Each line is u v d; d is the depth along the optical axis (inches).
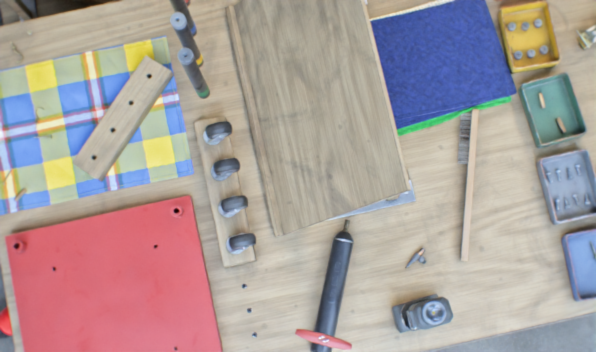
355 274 65.52
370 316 65.02
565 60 68.14
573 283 64.44
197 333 63.76
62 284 64.34
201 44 68.40
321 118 61.62
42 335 63.75
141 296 64.19
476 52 67.44
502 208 66.29
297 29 62.94
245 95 67.18
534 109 67.40
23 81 67.92
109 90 67.79
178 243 64.81
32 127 67.34
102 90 67.79
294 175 64.18
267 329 64.88
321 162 61.90
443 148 67.04
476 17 67.89
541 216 66.19
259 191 66.54
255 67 66.82
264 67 66.01
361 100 58.56
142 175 66.72
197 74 60.50
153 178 66.68
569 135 67.06
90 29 68.62
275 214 65.55
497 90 66.96
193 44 61.96
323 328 63.19
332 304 63.47
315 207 62.67
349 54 59.15
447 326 64.89
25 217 66.25
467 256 64.65
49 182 66.65
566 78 66.98
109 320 63.92
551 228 66.04
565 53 68.23
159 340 63.68
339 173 60.59
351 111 59.34
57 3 80.84
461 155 66.16
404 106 66.77
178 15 57.68
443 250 65.79
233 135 67.24
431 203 66.36
